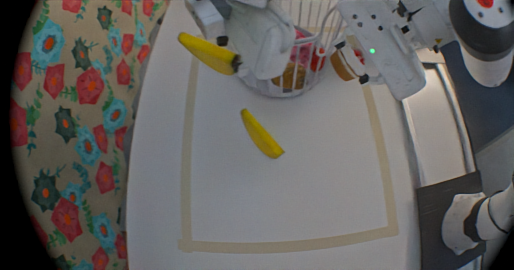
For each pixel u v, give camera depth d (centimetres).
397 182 57.1
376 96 68.6
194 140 64.0
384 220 52.9
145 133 65.1
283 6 86.7
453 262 42.0
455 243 42.0
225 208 56.0
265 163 60.9
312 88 65.5
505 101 163.3
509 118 154.3
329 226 53.4
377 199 55.5
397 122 64.7
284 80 60.9
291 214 55.1
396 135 62.9
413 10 28.6
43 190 26.5
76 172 37.7
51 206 28.0
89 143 44.5
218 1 28.7
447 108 66.2
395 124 64.4
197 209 55.8
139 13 71.4
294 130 64.6
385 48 35.2
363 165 59.7
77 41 39.8
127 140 72.1
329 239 51.9
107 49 52.8
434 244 45.8
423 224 48.9
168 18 87.2
